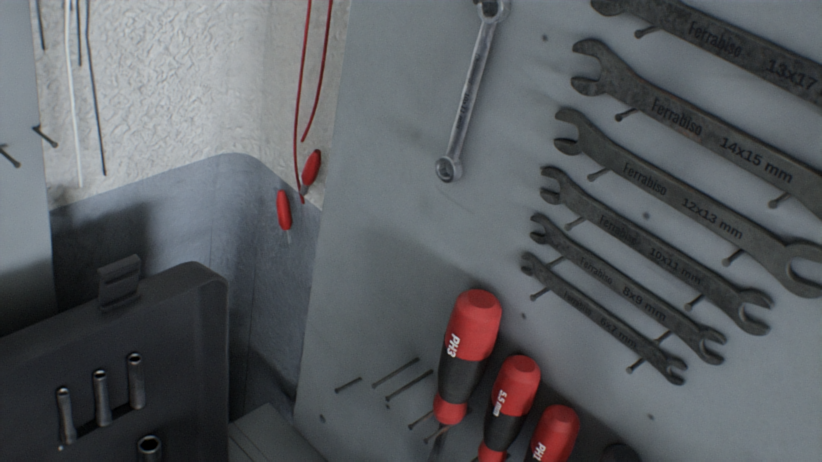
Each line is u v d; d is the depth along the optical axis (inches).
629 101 18.71
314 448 33.88
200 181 32.16
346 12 26.23
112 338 27.09
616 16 18.59
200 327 29.51
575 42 19.52
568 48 19.70
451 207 24.09
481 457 25.20
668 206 19.25
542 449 23.09
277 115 30.47
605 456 21.83
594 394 22.67
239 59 30.08
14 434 26.10
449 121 23.05
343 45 26.82
